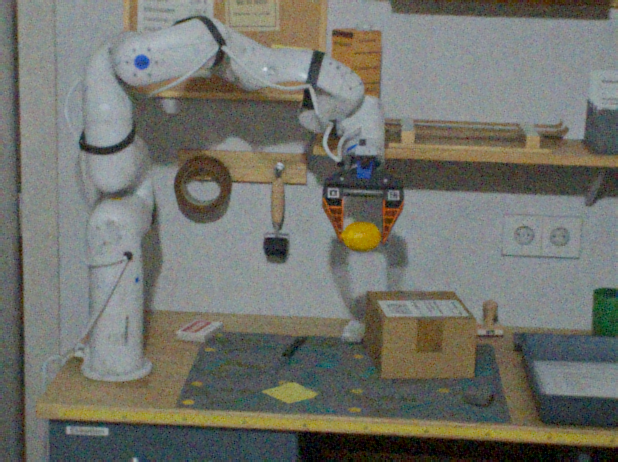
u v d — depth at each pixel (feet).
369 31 8.316
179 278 9.122
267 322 8.925
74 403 7.382
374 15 8.645
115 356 7.741
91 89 7.470
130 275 7.663
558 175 8.819
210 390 7.627
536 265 8.966
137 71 7.219
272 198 8.761
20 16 8.716
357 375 7.948
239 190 8.959
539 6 8.576
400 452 9.012
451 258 8.987
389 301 8.186
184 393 7.568
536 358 8.287
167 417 7.340
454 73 8.703
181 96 8.778
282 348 8.394
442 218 8.927
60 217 9.068
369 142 7.723
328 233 8.993
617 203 8.841
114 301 7.665
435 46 8.669
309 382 7.804
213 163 8.684
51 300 9.150
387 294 8.344
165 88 7.358
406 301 8.198
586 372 8.061
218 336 8.590
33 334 9.213
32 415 9.350
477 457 8.980
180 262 9.096
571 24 8.592
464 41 8.652
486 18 8.611
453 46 8.663
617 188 8.818
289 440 7.404
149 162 7.917
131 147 7.560
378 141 7.770
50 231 9.038
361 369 8.054
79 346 7.981
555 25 8.598
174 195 8.991
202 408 7.361
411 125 8.409
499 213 8.899
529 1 8.531
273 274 9.080
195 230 9.038
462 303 8.202
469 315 7.961
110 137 7.468
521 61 8.662
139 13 8.685
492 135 8.626
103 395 7.514
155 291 9.152
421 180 8.876
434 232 8.952
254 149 8.889
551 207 8.871
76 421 7.446
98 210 7.575
